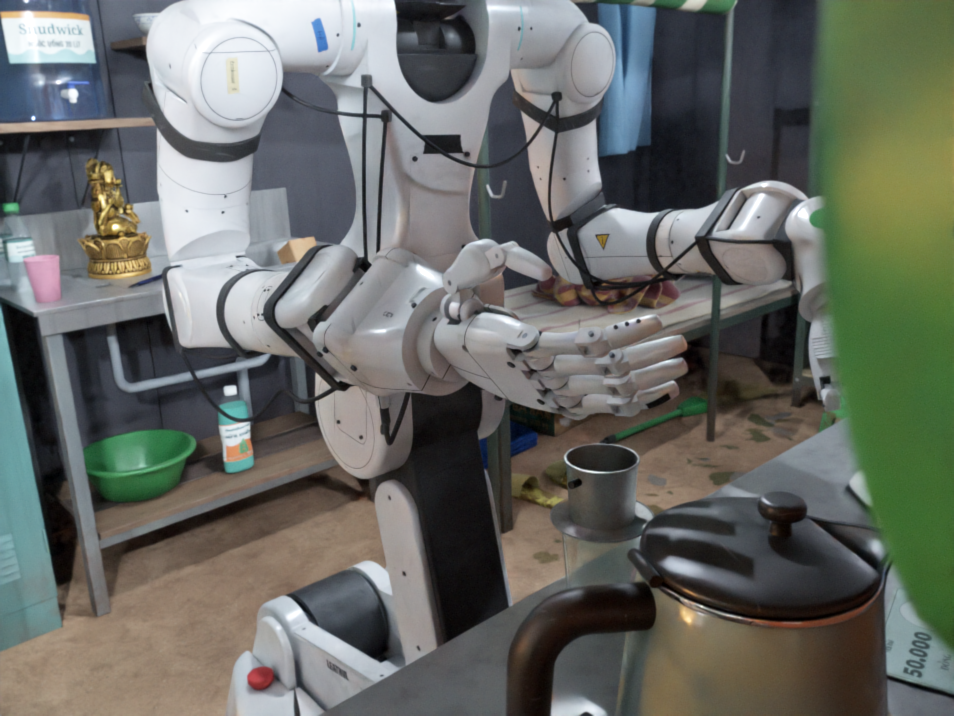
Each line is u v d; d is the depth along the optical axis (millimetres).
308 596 1408
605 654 725
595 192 1239
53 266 2035
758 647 402
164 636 2131
